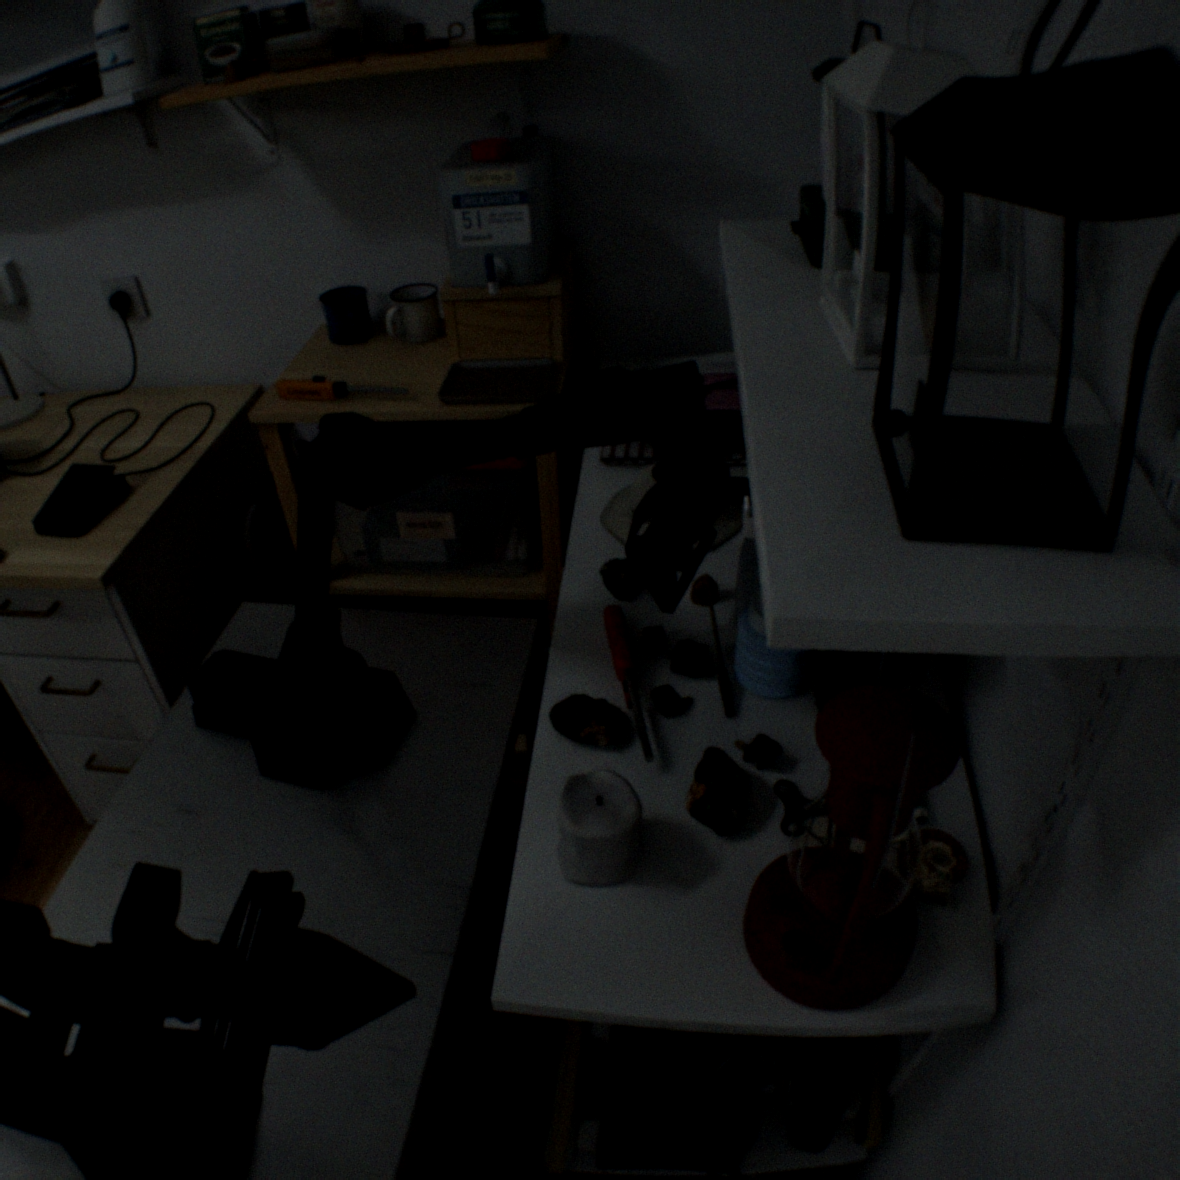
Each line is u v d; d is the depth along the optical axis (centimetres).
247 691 111.7
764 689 87.8
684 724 87.3
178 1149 68.4
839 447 46.6
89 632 140.4
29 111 142.4
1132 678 46.1
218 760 110.2
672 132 134.8
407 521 150.9
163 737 114.6
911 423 36.9
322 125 144.1
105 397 180.8
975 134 28.6
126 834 102.5
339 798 103.1
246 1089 48.9
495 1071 117.5
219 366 177.6
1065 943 50.1
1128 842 43.1
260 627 130.7
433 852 95.6
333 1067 78.2
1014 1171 52.3
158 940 46.6
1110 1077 42.8
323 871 95.4
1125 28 46.4
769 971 64.5
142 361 180.2
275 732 111.7
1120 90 27.3
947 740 51.4
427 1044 79.1
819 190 71.1
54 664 147.4
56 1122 70.7
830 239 57.7
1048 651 35.0
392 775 104.9
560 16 126.1
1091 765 51.1
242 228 158.3
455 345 141.0
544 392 130.0
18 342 182.5
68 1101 62.5
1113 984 42.3
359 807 101.7
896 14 84.1
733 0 117.7
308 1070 78.2
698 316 153.0
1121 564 36.3
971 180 28.8
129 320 174.6
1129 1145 42.6
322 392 136.6
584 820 71.5
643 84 130.8
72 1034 82.3
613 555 110.9
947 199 29.9
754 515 44.8
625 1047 93.9
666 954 68.7
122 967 52.4
